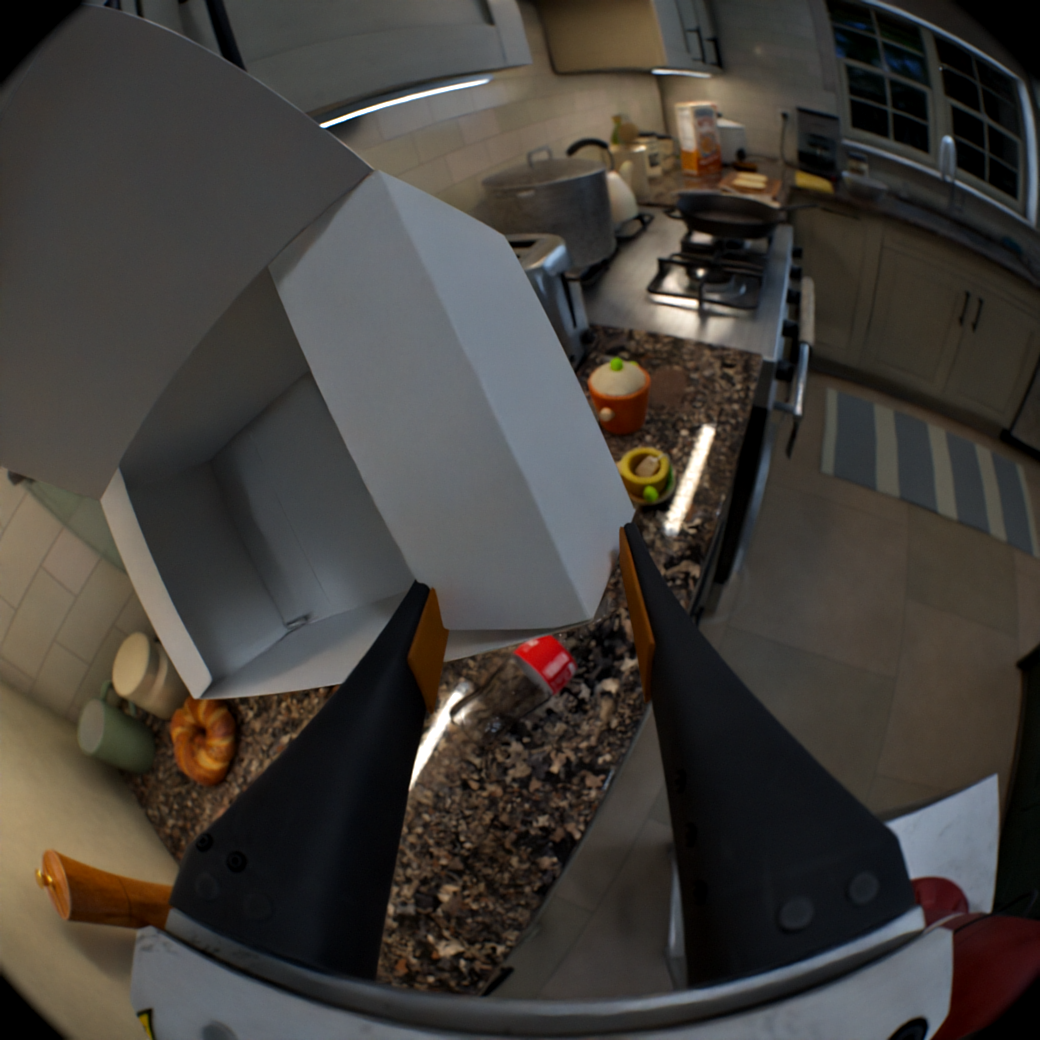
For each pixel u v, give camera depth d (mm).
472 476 94
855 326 1562
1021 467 1289
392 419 96
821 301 1584
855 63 866
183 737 413
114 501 155
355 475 197
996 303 984
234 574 227
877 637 1166
